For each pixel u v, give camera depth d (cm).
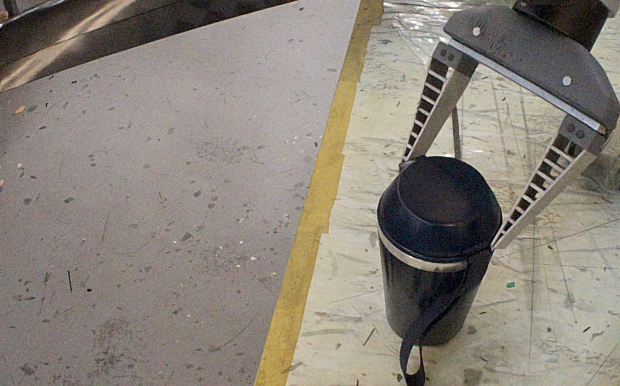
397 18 78.8
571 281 47.6
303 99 207.3
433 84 40.3
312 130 195.3
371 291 48.5
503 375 42.2
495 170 57.4
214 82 218.1
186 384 134.2
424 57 71.8
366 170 58.4
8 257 164.0
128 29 58.8
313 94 209.0
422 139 40.0
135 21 59.3
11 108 218.0
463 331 45.2
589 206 53.3
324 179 57.7
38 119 210.9
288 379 43.4
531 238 51.2
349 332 45.9
